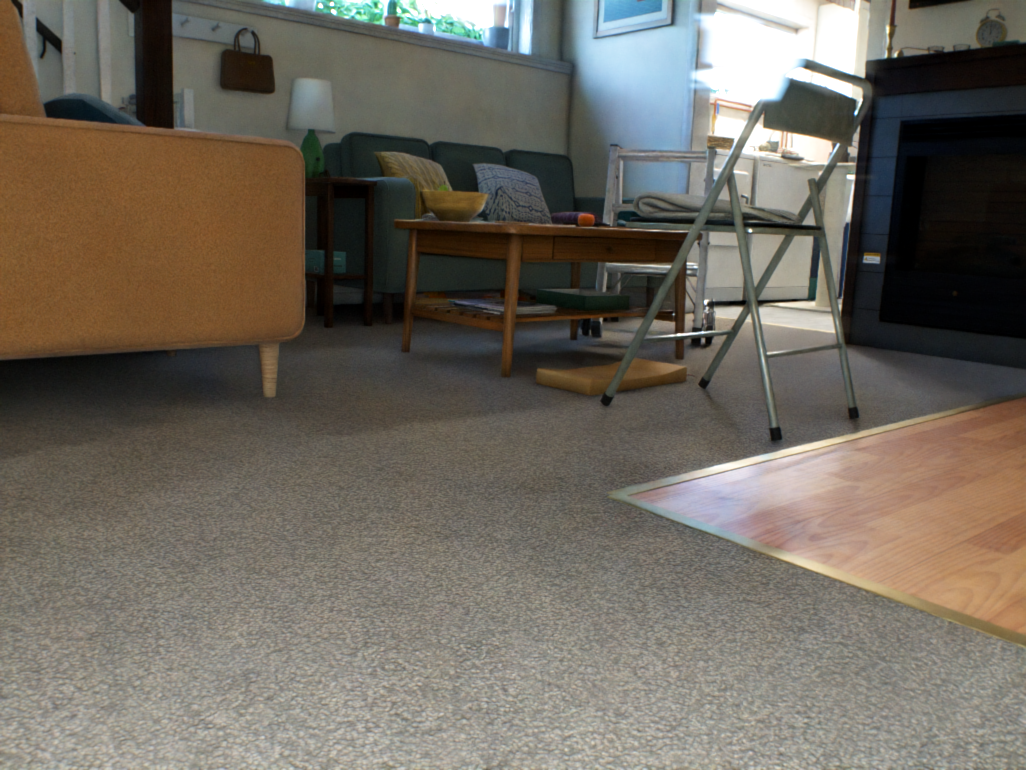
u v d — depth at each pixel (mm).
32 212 1622
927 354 3347
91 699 755
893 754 723
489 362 2718
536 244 2468
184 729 719
